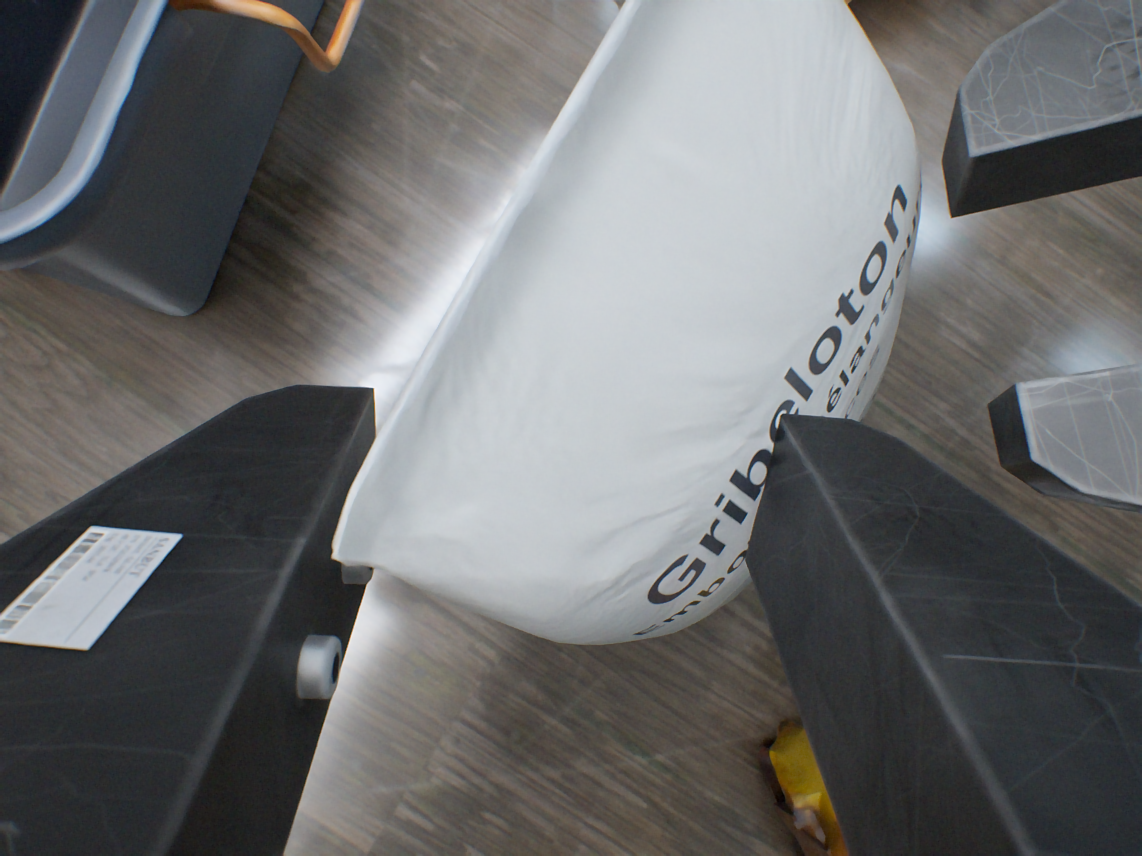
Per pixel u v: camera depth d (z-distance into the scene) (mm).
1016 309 339
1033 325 339
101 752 52
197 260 271
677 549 103
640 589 103
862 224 99
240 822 60
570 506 87
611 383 84
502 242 68
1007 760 58
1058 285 343
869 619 76
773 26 80
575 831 289
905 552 80
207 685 58
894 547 81
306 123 309
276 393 100
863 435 103
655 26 70
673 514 98
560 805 289
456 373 72
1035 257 343
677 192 79
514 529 84
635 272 80
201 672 59
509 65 323
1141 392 96
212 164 260
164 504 77
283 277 300
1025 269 342
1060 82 102
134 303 282
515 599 91
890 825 69
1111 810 55
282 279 300
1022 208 345
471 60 321
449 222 311
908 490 92
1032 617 73
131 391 288
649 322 83
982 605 74
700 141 79
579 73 326
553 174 69
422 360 68
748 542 119
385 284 305
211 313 295
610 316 80
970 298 337
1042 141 103
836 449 99
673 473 95
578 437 84
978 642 69
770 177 85
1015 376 335
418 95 316
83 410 285
